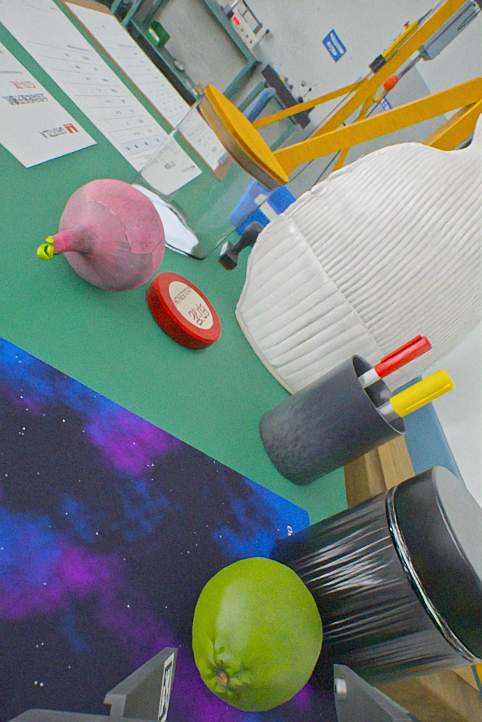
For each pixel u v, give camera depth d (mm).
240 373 424
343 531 263
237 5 4339
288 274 432
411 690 415
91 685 178
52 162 377
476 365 509
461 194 349
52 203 344
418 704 429
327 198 404
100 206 278
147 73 771
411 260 368
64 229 288
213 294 477
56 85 469
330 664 250
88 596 197
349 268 393
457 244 353
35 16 528
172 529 254
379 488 587
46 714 87
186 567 247
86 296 313
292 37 4419
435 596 215
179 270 447
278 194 935
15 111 376
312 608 211
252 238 532
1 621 167
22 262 283
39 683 166
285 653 190
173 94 832
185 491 279
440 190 351
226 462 329
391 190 367
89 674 180
